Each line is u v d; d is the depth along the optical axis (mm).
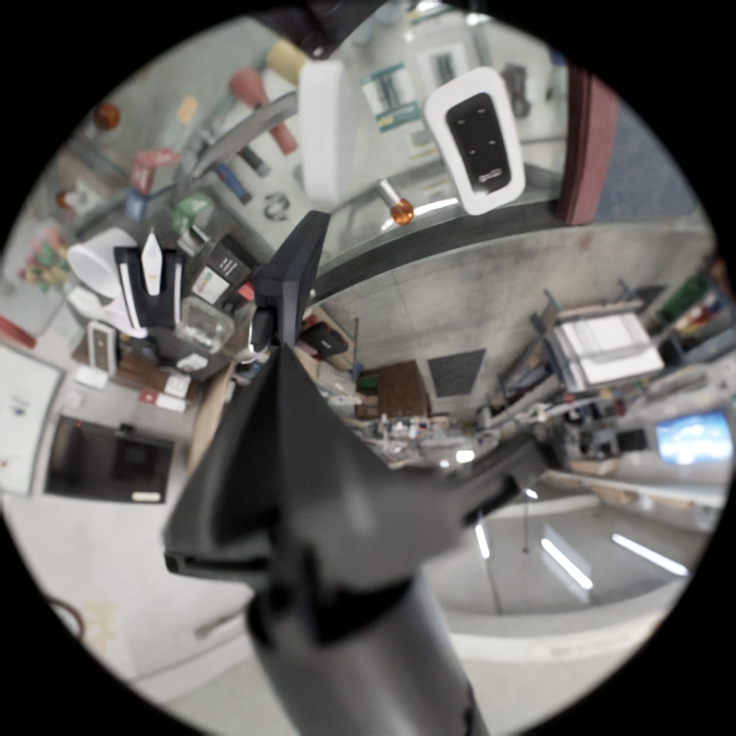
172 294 143
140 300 111
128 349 277
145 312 127
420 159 266
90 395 271
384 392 2223
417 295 1214
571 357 759
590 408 1835
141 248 77
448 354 1999
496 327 1439
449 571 1396
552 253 648
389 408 2107
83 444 180
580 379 694
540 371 1648
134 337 261
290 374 54
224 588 503
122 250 64
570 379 800
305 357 830
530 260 751
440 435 6995
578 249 541
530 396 1475
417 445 6420
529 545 1406
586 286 736
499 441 3939
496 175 67
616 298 675
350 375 2400
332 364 1946
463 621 576
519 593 747
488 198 86
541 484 3752
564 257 633
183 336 267
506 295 1068
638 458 880
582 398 1130
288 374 55
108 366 209
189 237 99
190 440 650
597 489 1410
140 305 115
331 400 1182
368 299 1284
